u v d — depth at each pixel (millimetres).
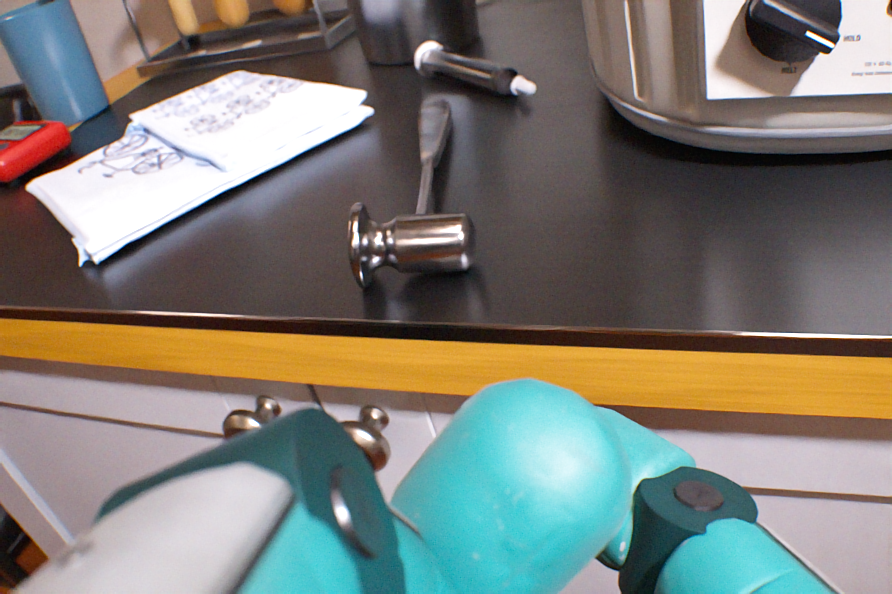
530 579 70
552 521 67
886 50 250
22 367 426
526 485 67
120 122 595
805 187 295
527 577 70
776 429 273
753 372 242
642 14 299
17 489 554
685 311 248
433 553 71
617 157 351
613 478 69
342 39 650
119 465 477
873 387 230
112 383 402
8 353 392
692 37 288
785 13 237
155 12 906
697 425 285
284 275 325
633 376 259
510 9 617
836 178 296
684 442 292
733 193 303
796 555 85
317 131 437
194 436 420
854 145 289
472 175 366
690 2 279
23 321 365
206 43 762
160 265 360
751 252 267
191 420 398
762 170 314
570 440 69
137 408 409
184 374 372
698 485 99
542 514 67
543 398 73
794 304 238
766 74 270
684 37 293
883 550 305
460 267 288
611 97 353
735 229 281
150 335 335
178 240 379
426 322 274
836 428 264
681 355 247
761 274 255
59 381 421
